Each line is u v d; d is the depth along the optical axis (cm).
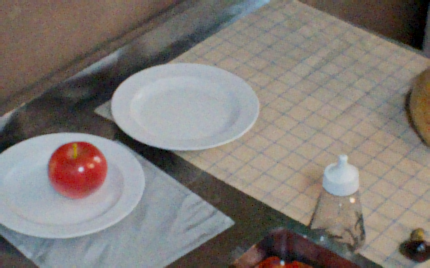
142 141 143.8
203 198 138.4
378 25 224.7
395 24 230.8
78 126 149.9
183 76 156.8
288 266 126.4
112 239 132.0
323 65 162.8
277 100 155.5
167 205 137.1
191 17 165.3
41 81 150.6
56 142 143.7
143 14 162.2
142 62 160.3
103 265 128.5
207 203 137.6
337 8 208.1
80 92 151.9
